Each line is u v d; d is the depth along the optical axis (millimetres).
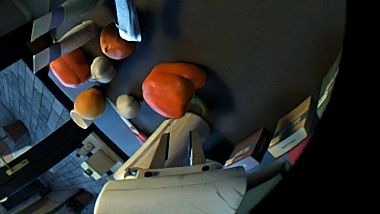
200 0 287
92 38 498
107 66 457
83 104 525
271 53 223
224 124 314
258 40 236
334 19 128
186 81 297
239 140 293
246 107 272
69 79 501
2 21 2424
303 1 171
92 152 1762
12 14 2501
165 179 75
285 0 192
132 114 435
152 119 456
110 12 427
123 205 69
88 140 1698
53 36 2417
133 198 70
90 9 402
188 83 295
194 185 64
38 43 2473
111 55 388
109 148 1537
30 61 2324
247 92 266
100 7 442
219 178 62
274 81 225
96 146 1641
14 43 2416
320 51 155
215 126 331
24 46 2427
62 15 373
